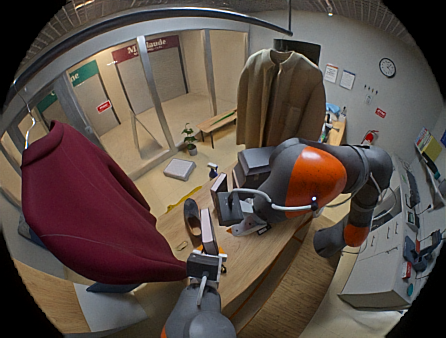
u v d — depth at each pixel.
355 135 1.783
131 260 0.180
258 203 0.284
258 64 0.575
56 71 0.497
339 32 0.922
